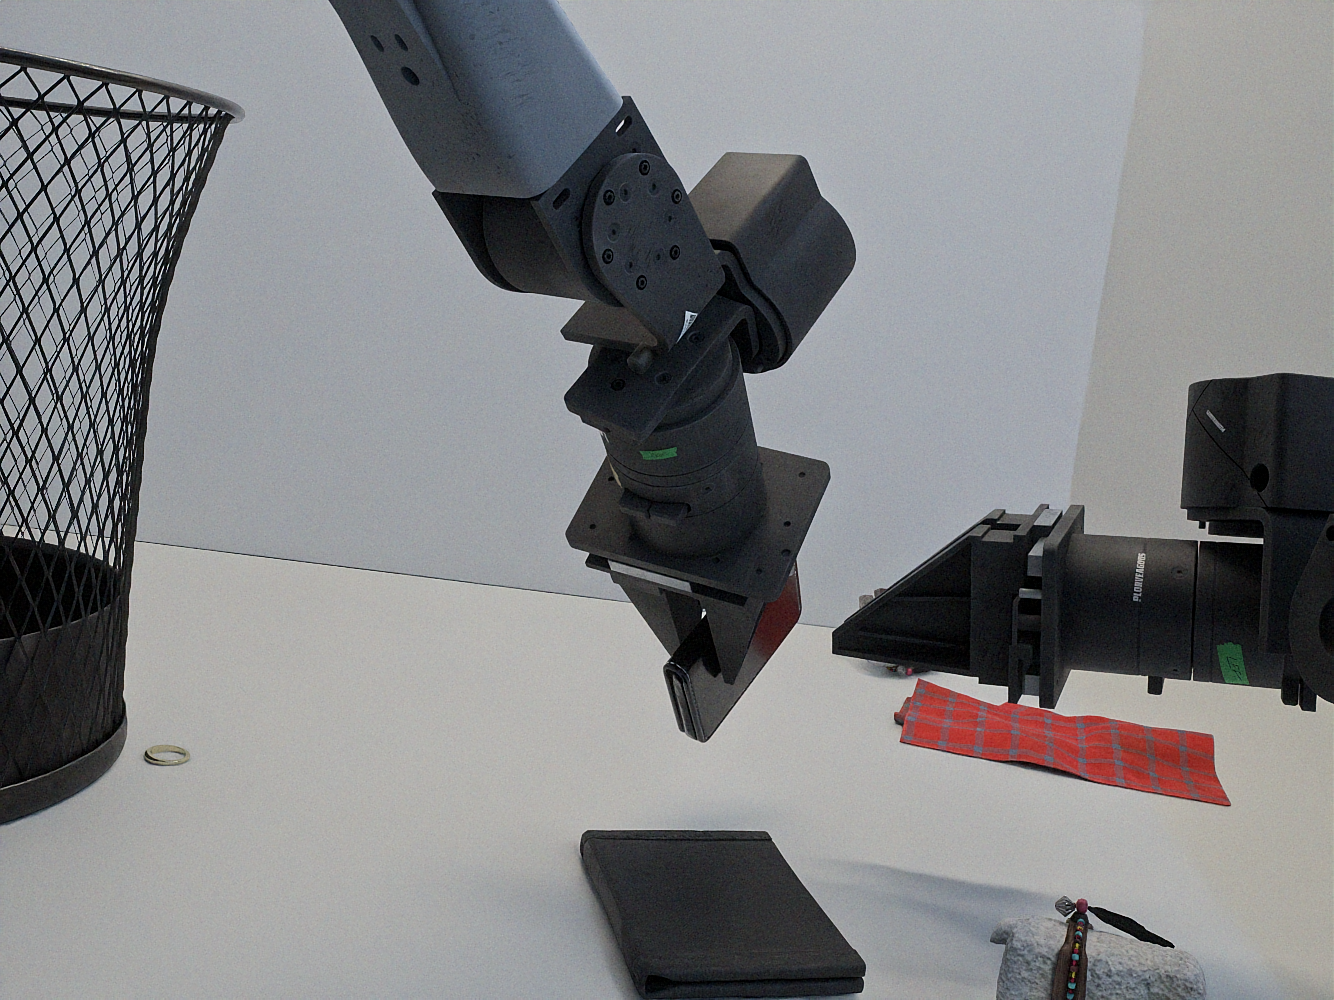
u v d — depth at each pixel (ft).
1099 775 2.669
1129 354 3.444
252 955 1.679
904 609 2.065
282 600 3.265
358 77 3.445
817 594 3.593
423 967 1.697
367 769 2.300
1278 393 1.771
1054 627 1.847
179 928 1.723
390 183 3.483
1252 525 1.849
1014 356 3.462
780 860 2.023
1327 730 3.178
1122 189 3.379
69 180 3.531
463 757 2.403
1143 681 3.424
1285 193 3.358
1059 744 2.769
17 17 3.471
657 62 3.395
